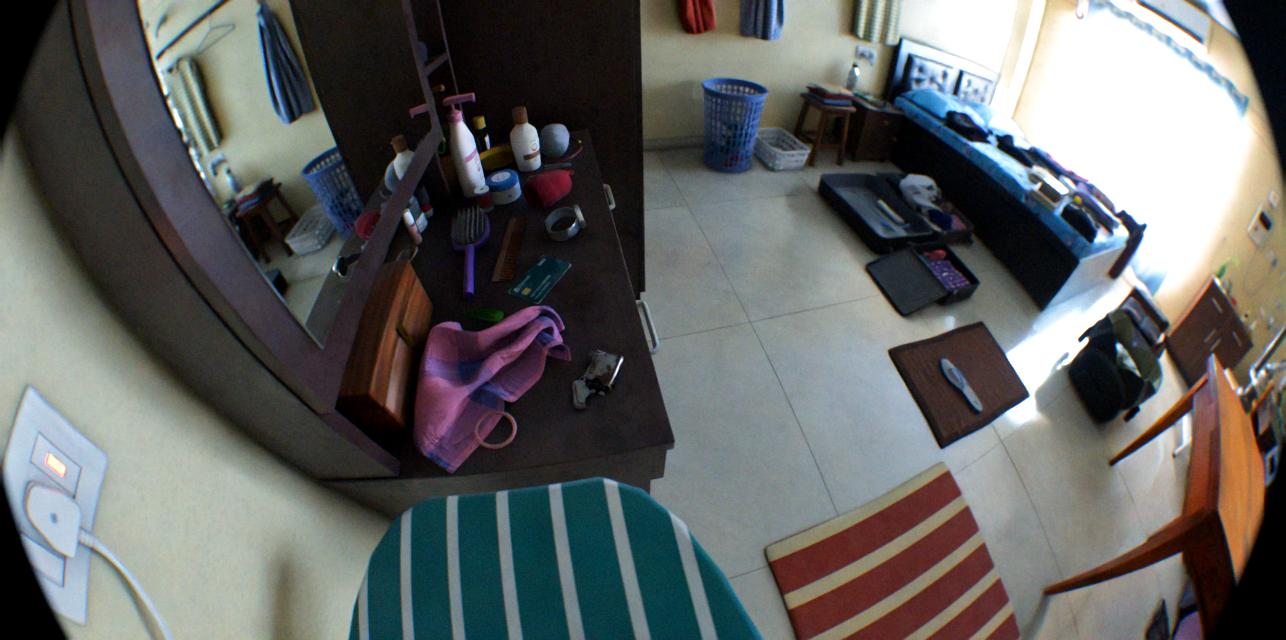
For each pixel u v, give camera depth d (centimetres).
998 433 102.5
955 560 76.0
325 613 25.1
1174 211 88.5
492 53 74.9
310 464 28.8
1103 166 158.2
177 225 9.9
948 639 59.8
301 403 21.5
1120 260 149.8
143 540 7.9
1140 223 124.3
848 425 113.5
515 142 69.2
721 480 104.7
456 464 34.6
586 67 83.1
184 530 12.5
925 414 111.9
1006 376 117.7
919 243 171.6
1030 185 143.4
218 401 19.1
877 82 229.1
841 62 215.6
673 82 215.1
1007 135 175.2
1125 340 95.6
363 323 35.9
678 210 196.9
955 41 199.9
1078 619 42.8
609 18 74.9
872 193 211.7
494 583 22.6
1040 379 114.8
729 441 113.0
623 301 49.5
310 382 21.1
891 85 223.7
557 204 65.7
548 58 79.3
